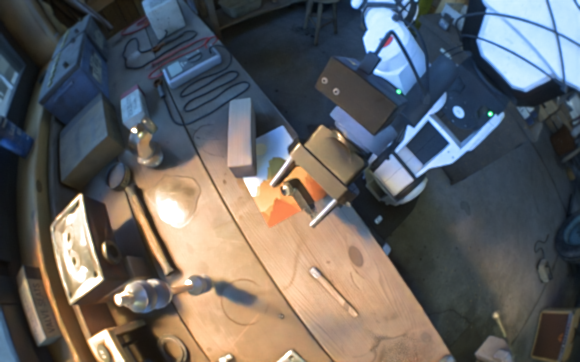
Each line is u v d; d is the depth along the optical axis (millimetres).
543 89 183
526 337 969
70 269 240
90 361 211
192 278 305
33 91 387
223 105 494
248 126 406
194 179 437
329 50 1717
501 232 1268
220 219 415
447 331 1068
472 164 1091
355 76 154
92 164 404
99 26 789
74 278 237
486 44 228
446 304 1127
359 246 406
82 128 394
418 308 368
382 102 151
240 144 395
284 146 462
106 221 328
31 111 353
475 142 418
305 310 369
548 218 1303
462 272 1188
